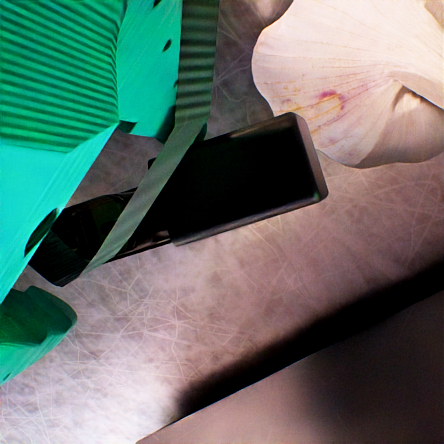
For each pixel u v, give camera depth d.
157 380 0.229
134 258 0.206
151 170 0.052
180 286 0.212
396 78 0.133
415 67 0.127
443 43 0.125
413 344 0.197
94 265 0.060
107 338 0.220
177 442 0.221
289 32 0.148
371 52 0.134
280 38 0.149
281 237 0.205
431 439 0.167
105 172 0.192
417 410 0.177
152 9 0.061
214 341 0.223
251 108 0.185
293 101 0.149
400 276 0.214
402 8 0.132
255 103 0.185
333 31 0.139
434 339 0.194
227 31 0.175
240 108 0.185
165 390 0.232
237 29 0.175
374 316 0.221
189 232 0.086
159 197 0.086
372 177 0.197
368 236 0.206
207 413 0.225
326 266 0.211
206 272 0.210
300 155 0.082
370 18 0.135
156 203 0.123
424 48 0.127
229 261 0.208
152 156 0.191
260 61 0.153
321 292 0.215
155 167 0.052
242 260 0.208
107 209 0.127
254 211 0.084
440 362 0.186
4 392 0.229
